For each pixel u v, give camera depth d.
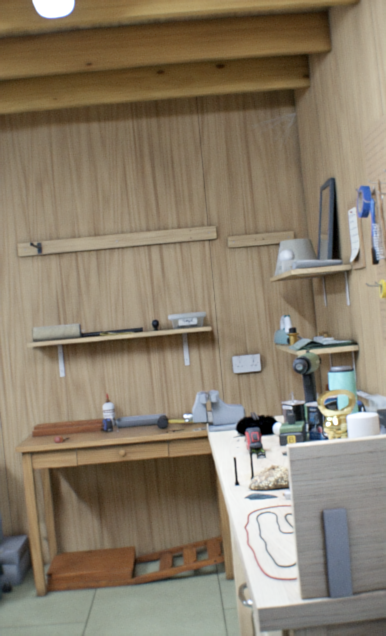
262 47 3.613
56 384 4.716
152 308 4.737
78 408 4.719
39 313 4.717
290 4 3.020
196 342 4.743
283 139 4.770
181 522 4.730
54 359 4.717
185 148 4.752
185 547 4.582
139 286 4.736
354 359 3.773
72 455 4.153
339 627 1.189
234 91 4.215
